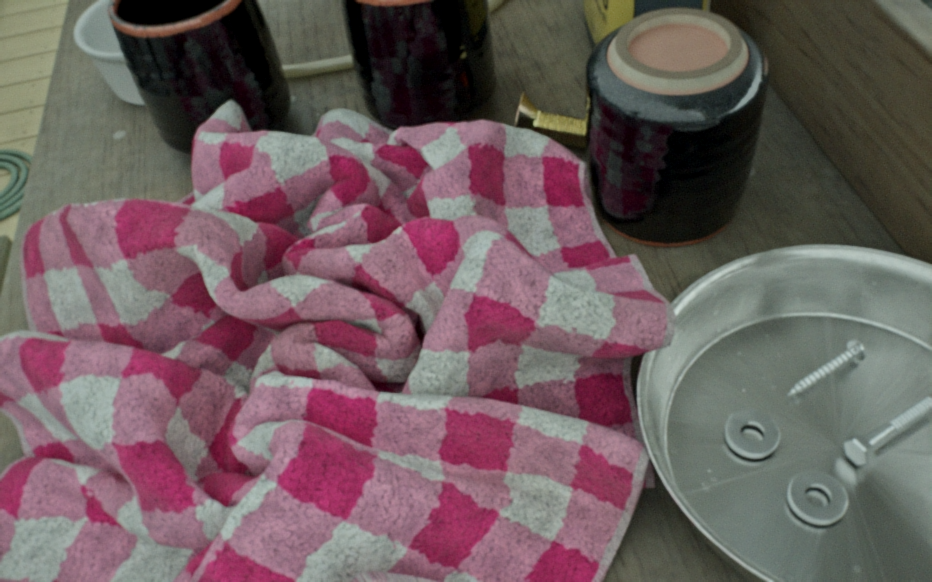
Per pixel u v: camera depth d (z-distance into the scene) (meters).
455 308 0.305
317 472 0.261
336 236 0.363
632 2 0.421
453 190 0.371
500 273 0.302
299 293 0.318
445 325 0.306
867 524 0.287
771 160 0.430
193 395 0.314
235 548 0.260
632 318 0.301
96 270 0.336
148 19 0.461
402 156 0.408
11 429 0.367
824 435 0.311
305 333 0.324
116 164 0.487
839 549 0.282
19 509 0.325
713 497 0.299
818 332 0.342
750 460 0.307
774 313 0.348
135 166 0.483
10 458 0.357
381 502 0.267
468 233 0.322
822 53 0.408
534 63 0.510
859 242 0.387
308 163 0.375
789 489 0.294
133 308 0.333
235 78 0.436
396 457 0.284
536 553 0.298
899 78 0.353
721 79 0.339
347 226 0.363
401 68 0.429
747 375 0.332
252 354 0.367
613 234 0.407
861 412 0.315
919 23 0.343
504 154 0.396
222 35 0.420
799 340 0.340
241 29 0.427
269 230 0.365
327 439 0.270
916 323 0.331
